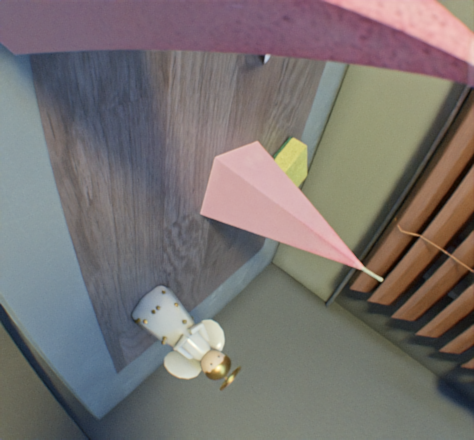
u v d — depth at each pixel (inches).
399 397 21.12
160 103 7.83
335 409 20.12
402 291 19.56
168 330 12.56
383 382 21.81
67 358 11.00
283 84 11.97
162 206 10.47
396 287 19.37
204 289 18.26
